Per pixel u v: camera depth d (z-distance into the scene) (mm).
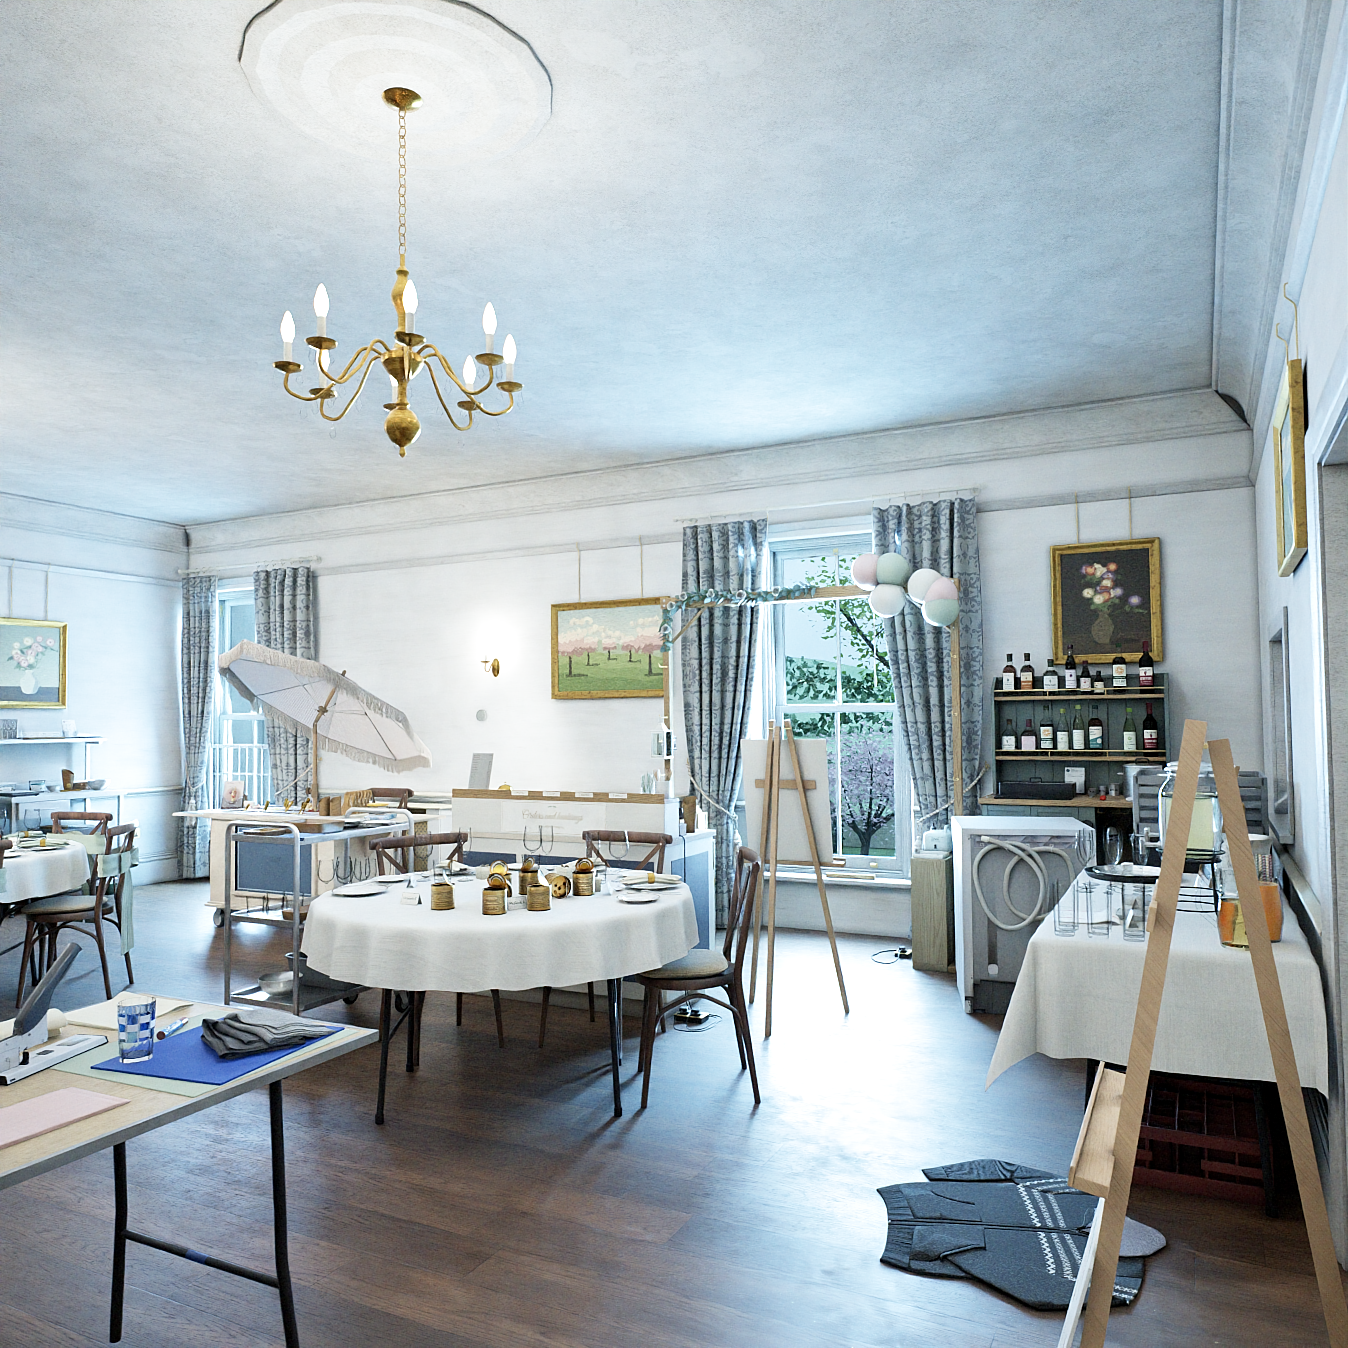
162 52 2775
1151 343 5038
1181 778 1681
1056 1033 2969
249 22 2659
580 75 2893
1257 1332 2378
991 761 6350
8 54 2776
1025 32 2730
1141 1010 1649
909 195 3579
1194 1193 3063
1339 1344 1603
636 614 7473
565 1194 3105
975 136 3219
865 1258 2720
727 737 6971
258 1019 2136
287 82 2879
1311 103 2680
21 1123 1701
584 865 3896
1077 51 2811
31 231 3774
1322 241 2574
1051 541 6231
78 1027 2253
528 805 5219
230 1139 3541
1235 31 2695
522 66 2815
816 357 5185
